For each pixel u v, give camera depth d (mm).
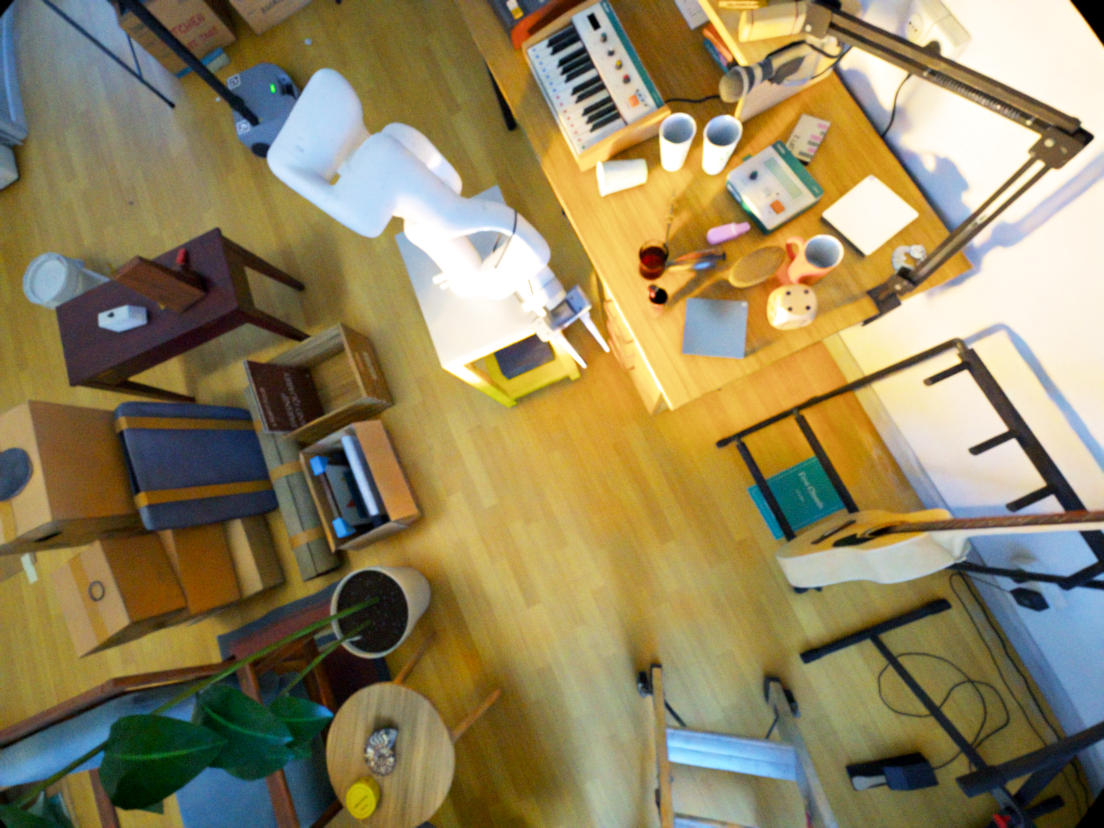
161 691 1197
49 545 1540
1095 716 1309
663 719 1427
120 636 1520
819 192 1037
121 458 1633
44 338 2436
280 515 2053
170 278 1560
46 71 2702
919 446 1504
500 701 1779
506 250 808
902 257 1028
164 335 1689
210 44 2427
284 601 1997
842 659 1591
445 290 1242
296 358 1959
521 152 2067
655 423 1809
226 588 1833
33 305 2480
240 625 2020
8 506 1402
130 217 2437
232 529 1929
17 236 2568
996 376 1110
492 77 1801
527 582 1819
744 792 1593
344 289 2143
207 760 777
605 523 1794
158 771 754
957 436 1323
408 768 1320
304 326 2156
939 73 646
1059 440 1036
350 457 1720
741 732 1618
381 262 2125
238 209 2316
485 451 1919
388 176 656
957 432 1315
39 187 2585
